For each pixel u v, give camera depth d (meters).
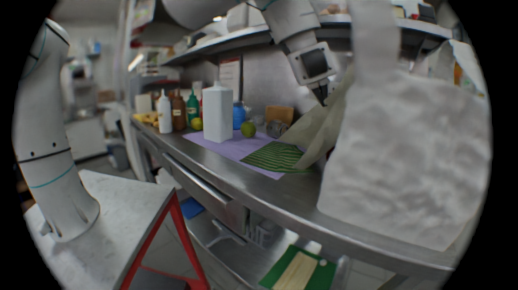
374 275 0.628
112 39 1.884
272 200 0.260
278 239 0.724
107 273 0.116
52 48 0.091
